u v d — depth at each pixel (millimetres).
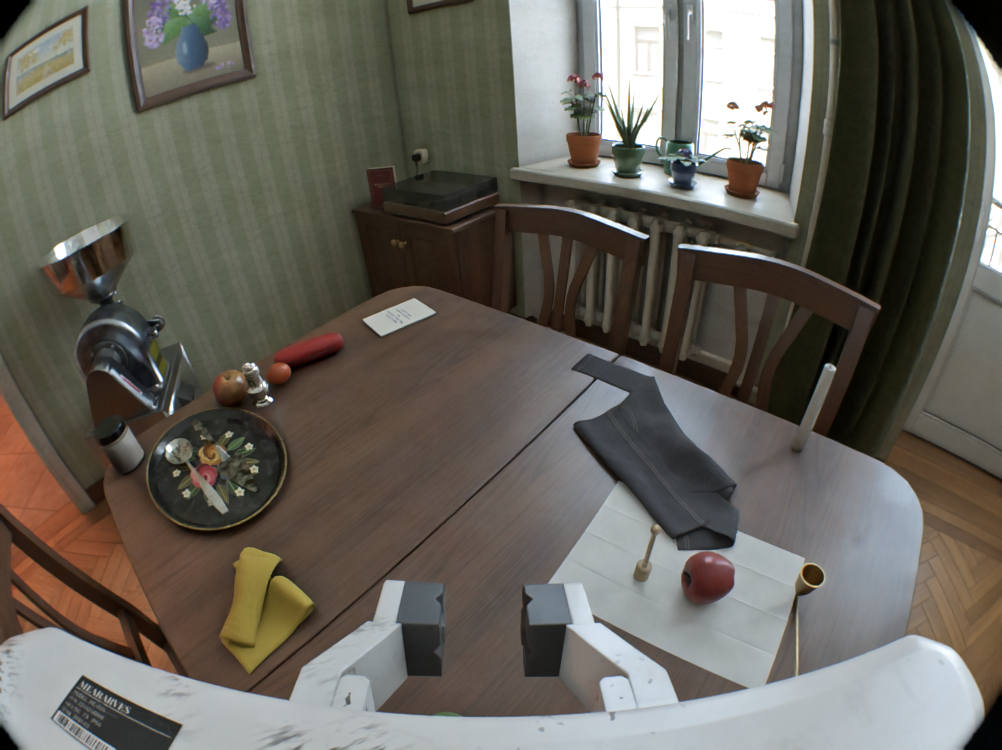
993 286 1082
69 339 1386
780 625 478
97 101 1128
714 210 1449
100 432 712
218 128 1566
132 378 1258
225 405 886
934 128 726
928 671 53
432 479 725
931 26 519
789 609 493
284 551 627
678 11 1451
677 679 452
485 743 58
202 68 1388
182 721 53
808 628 466
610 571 576
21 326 1198
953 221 792
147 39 1151
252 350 2087
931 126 742
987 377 1245
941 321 1080
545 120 1903
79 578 597
